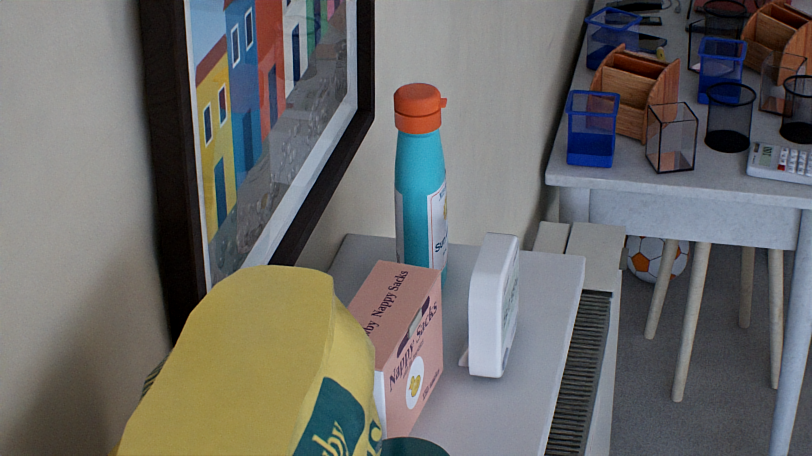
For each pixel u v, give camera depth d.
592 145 2.390
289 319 0.612
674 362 3.045
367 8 1.040
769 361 3.029
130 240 0.696
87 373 0.659
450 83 1.499
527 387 0.935
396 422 0.868
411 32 1.287
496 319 0.905
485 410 0.916
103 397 0.680
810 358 3.029
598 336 1.987
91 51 0.629
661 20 2.852
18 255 0.579
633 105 2.418
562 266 1.063
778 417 2.503
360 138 1.065
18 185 0.573
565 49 2.602
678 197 2.319
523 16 2.007
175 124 0.681
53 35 0.590
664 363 3.044
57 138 0.605
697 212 2.325
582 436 1.799
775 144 2.378
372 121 1.098
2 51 0.547
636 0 2.830
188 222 0.712
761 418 2.859
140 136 0.696
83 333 0.650
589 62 2.656
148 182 0.712
